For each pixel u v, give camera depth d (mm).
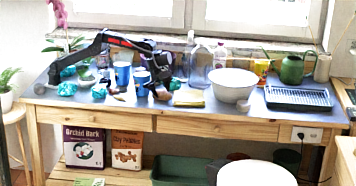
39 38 2879
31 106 2402
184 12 2871
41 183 2593
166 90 2509
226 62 2808
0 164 2386
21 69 2686
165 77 2253
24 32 2872
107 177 2845
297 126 2305
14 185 3117
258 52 2788
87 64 2404
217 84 2356
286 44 2832
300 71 2619
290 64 2608
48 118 2425
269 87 2475
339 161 2183
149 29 2934
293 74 2618
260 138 2358
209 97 2452
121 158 2882
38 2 2787
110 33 2308
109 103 2340
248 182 2058
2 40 2906
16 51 2928
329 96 2526
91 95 2366
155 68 2312
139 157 2868
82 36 2815
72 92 2380
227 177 2093
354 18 2652
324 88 2622
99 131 2788
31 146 2500
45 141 3175
